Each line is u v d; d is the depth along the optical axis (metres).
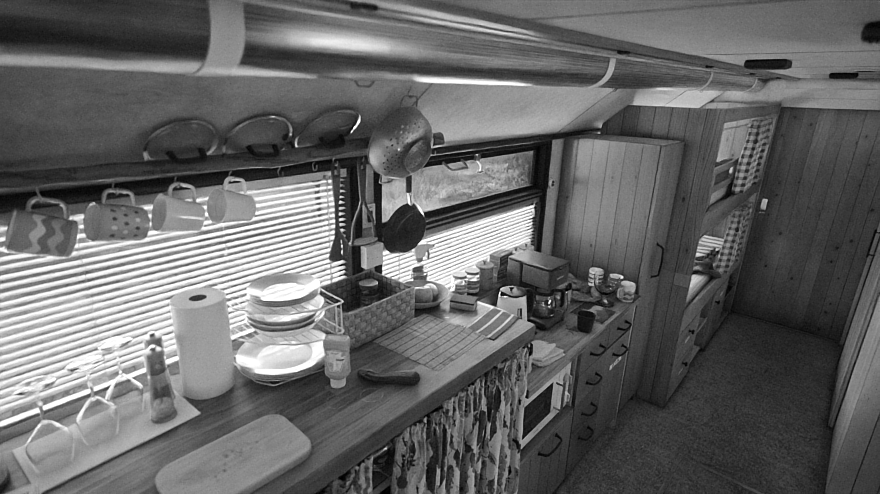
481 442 1.600
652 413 3.141
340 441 1.128
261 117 1.169
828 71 2.619
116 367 1.278
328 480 1.075
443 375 1.393
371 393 1.304
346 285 1.738
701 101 4.103
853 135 3.786
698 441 2.908
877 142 3.708
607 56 1.638
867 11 0.707
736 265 4.224
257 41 0.745
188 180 1.259
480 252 2.485
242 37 0.724
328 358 1.297
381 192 1.812
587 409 2.491
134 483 1.000
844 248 3.970
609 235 2.763
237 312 1.509
